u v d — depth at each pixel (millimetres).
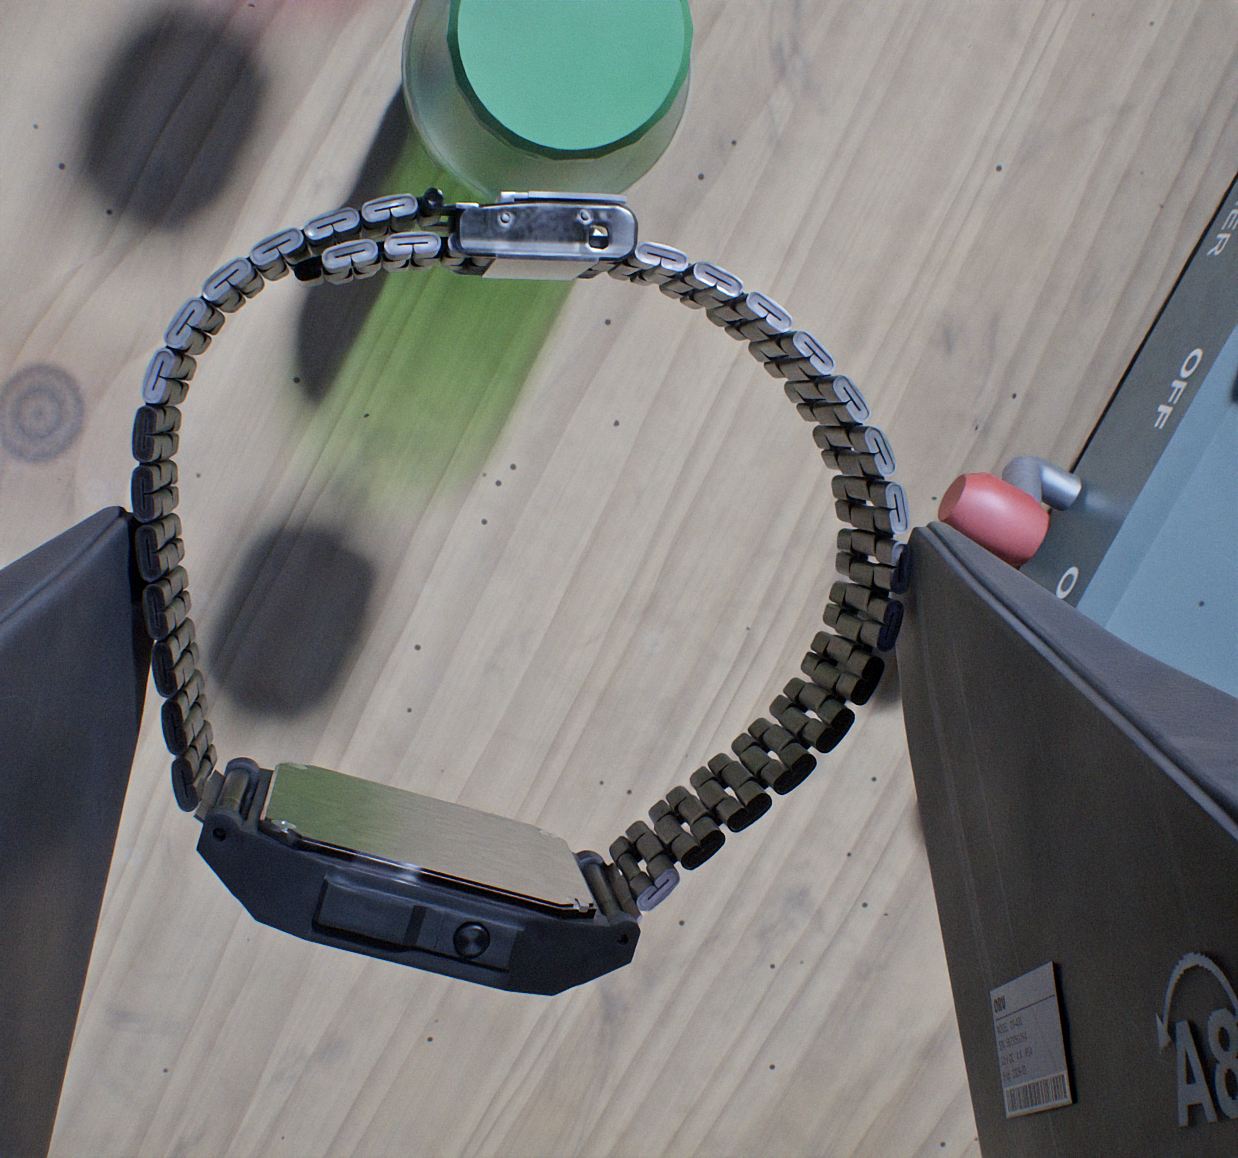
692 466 369
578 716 378
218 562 363
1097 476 360
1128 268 369
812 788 386
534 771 379
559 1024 392
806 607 378
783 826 388
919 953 397
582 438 365
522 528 368
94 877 136
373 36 345
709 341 364
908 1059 402
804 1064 400
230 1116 389
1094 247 368
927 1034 402
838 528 375
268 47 343
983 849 129
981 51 357
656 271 148
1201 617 338
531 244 141
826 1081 401
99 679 134
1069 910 111
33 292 349
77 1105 385
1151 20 359
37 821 121
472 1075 393
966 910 134
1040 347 371
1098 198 366
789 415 369
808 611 378
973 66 358
